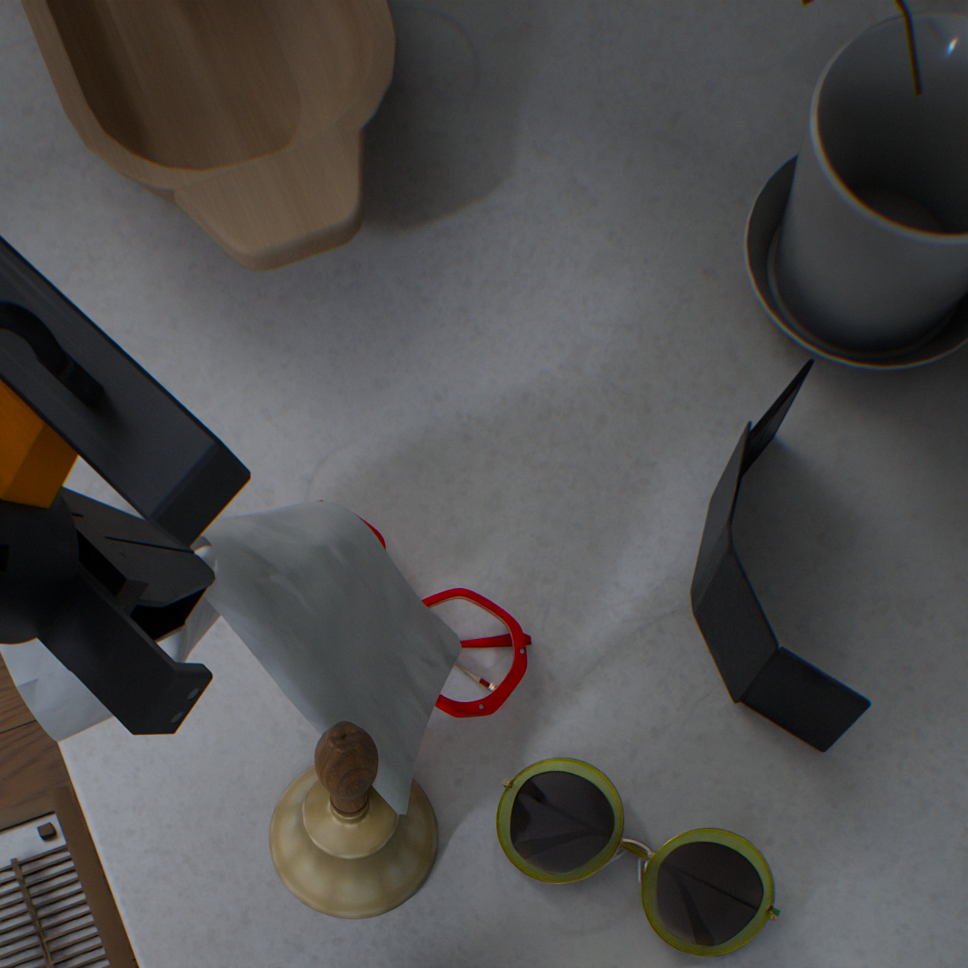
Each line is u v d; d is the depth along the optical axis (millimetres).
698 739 703
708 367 740
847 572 719
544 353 741
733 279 749
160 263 750
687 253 752
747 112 767
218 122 750
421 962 683
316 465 730
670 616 715
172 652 557
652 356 741
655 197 758
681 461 730
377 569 635
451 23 777
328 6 730
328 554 599
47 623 451
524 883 690
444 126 765
